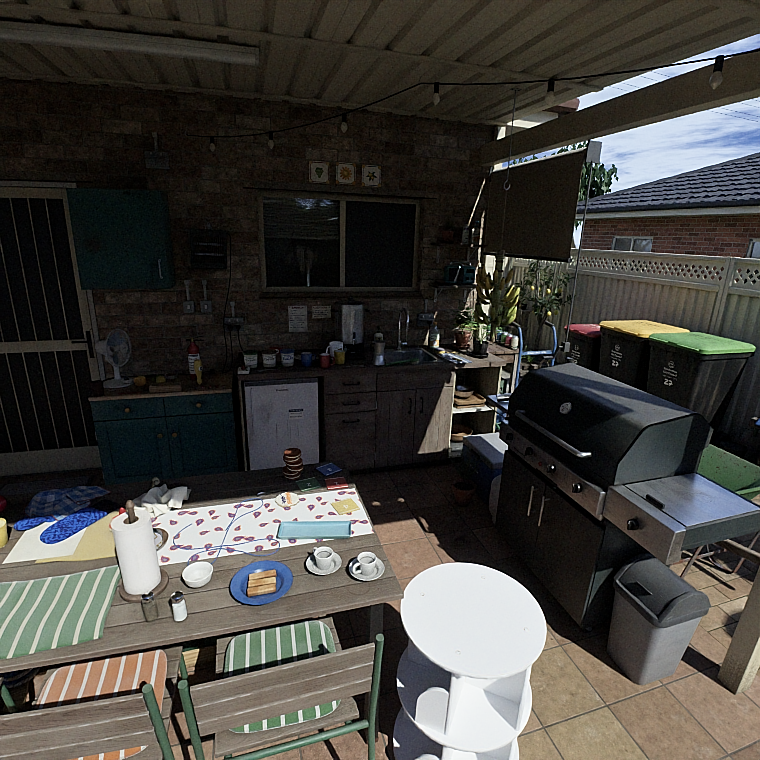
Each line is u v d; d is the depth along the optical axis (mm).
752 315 3955
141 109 2847
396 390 3320
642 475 1810
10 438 3207
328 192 3333
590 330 4847
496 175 3514
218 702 1039
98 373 3249
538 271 6458
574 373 2355
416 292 3802
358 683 1177
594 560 1907
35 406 3199
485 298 2947
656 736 1647
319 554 1471
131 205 2766
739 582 2452
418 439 3497
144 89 2818
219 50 2042
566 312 6399
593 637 2092
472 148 3543
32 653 1104
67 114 2739
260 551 1527
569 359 2566
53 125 2734
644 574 1846
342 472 2066
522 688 1411
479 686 1481
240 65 2370
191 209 3107
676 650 1824
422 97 2856
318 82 2627
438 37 2011
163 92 2853
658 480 1828
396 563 2559
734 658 1806
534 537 2328
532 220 3113
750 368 4024
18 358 3076
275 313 3493
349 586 1387
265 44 2155
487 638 1318
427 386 3379
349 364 3240
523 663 1239
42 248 2925
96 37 1894
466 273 3707
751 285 3957
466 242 3613
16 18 1797
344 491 1905
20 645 1120
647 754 1585
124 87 2784
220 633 1216
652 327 4308
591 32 1806
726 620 2193
